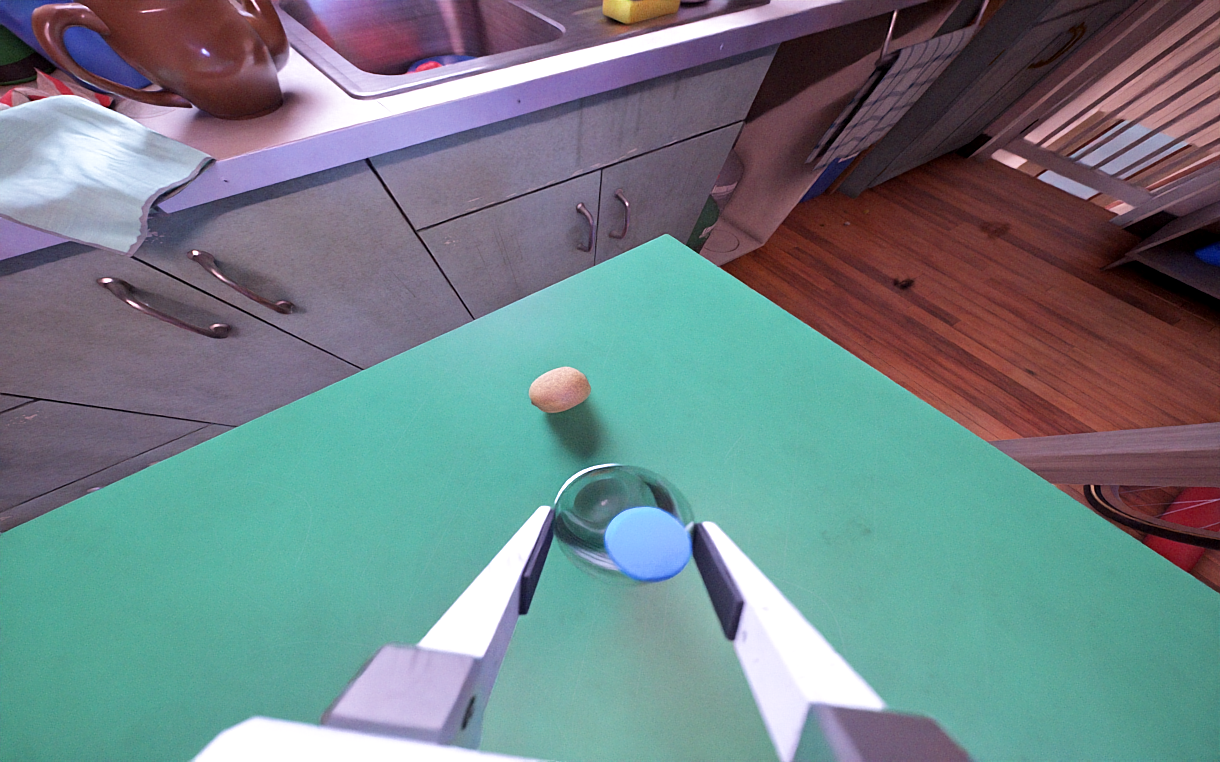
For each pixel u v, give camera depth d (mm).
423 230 484
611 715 187
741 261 1443
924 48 623
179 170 285
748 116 1066
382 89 341
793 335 299
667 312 306
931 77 722
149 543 217
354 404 261
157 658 192
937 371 1233
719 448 253
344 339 597
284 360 568
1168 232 1329
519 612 70
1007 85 1304
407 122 339
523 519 229
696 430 259
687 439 255
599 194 606
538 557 76
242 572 211
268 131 313
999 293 1401
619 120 488
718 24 434
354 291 516
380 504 230
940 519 235
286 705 185
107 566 211
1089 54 1370
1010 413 1168
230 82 283
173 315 410
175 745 177
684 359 285
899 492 242
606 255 794
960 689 195
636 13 417
